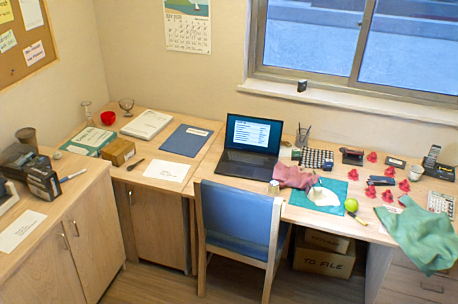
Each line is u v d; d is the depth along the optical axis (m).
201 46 2.369
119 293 2.373
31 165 1.812
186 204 2.191
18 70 1.976
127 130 2.456
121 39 2.528
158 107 2.738
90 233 1.986
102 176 1.988
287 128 2.505
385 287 1.977
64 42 2.272
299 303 2.344
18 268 1.528
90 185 1.859
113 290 2.389
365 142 2.387
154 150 2.329
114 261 2.302
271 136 2.236
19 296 1.566
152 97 2.707
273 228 1.834
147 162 2.231
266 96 2.426
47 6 2.070
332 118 2.368
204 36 2.327
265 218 1.811
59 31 2.215
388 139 2.329
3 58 1.875
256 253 2.047
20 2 1.904
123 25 2.466
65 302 1.891
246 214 1.839
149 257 2.482
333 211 1.935
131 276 2.475
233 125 2.269
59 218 1.680
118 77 2.704
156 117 2.594
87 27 2.445
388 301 2.026
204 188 1.841
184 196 2.034
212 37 2.323
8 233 1.588
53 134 2.338
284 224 2.211
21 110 2.060
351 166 2.242
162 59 2.514
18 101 2.028
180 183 2.086
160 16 2.353
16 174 1.836
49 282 1.737
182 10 2.281
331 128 2.407
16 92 2.004
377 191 2.068
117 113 2.676
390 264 1.882
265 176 2.125
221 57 2.376
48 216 1.674
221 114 2.605
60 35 2.229
